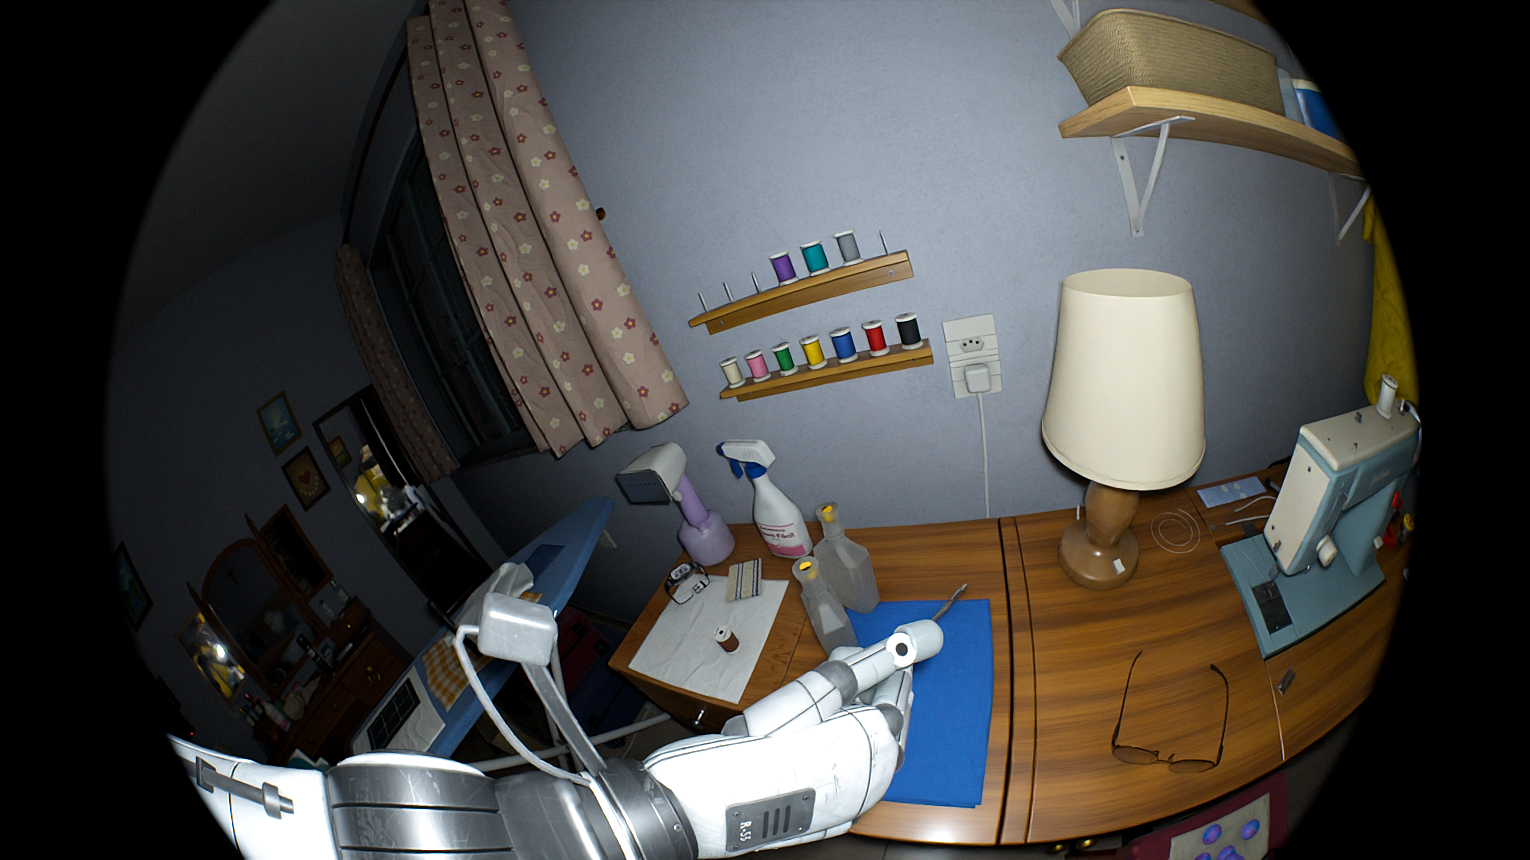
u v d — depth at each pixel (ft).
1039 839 0.453
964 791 0.717
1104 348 0.709
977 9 0.653
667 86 1.298
